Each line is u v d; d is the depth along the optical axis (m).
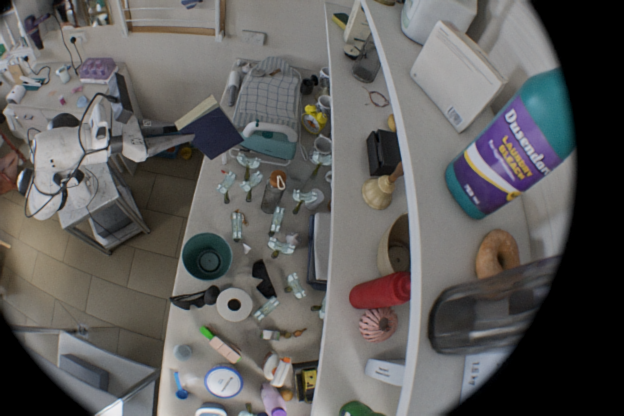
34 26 0.996
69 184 0.506
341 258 0.530
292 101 1.215
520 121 0.167
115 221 1.545
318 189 1.103
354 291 0.471
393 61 0.399
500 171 0.204
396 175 0.525
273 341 0.789
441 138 0.325
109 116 1.477
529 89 0.152
